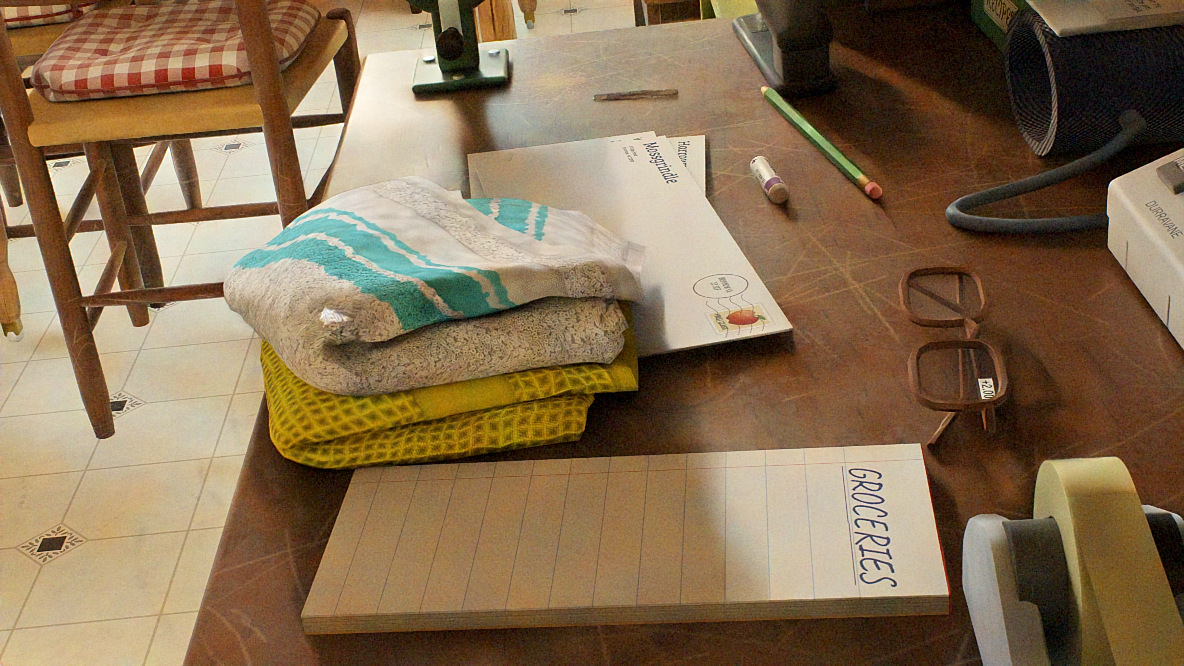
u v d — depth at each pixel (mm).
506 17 2282
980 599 491
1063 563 458
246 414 2252
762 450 606
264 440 664
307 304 628
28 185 2054
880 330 695
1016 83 883
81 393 2196
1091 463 466
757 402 653
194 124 2019
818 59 948
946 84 949
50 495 2113
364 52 3657
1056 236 759
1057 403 630
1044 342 673
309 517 610
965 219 771
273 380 667
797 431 630
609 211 820
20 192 3025
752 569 542
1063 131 805
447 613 539
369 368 623
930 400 607
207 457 2160
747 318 703
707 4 1726
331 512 612
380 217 704
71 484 2133
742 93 968
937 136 880
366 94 1033
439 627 542
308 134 3220
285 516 613
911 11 1075
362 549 575
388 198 728
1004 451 604
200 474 2123
